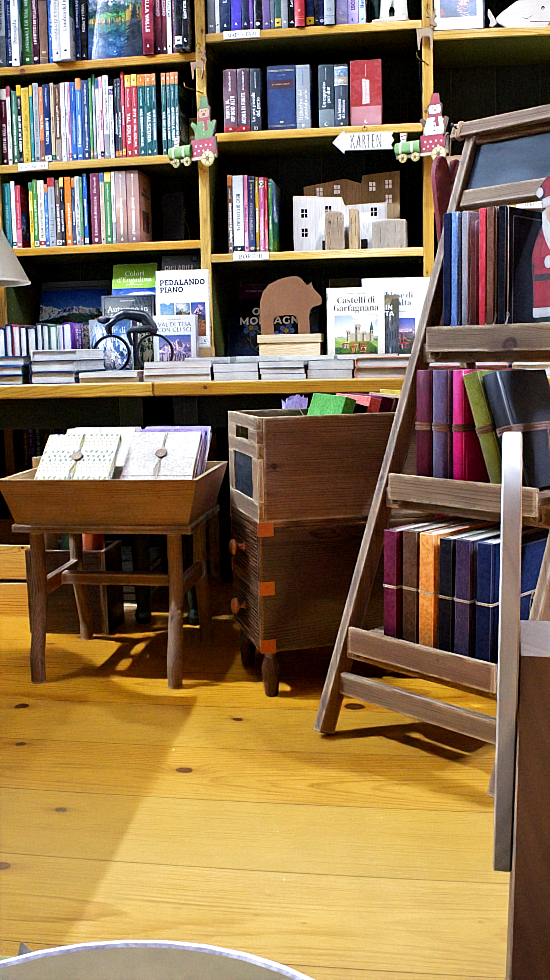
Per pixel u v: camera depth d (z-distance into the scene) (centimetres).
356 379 223.1
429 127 263.0
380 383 222.2
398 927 113.0
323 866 127.3
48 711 185.9
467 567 150.7
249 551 193.7
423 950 108.3
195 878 124.9
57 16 277.1
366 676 202.9
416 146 264.6
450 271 175.7
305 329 275.8
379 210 283.2
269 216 281.1
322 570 189.9
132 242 287.6
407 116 296.0
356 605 173.0
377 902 118.4
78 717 182.6
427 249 273.3
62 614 237.7
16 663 215.8
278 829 137.8
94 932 113.0
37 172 289.2
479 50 274.5
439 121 261.2
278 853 131.0
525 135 177.9
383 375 223.1
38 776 156.7
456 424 163.5
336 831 136.8
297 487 186.0
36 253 290.7
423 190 271.0
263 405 233.5
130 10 278.0
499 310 169.1
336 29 268.0
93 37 280.1
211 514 214.1
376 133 269.3
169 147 282.2
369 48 282.4
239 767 159.1
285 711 183.9
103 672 208.7
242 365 227.7
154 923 114.8
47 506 197.7
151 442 216.0
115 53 279.4
